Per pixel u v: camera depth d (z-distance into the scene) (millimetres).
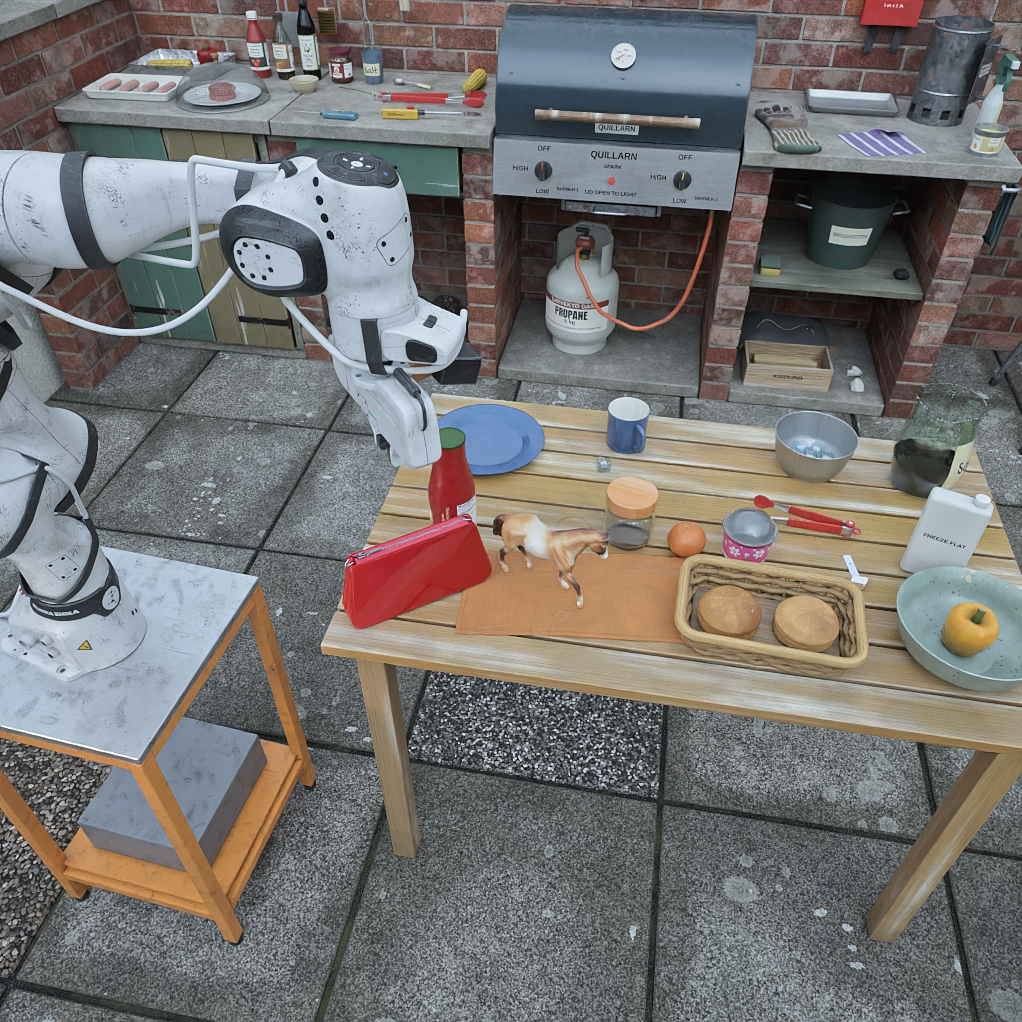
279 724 2056
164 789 1299
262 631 1547
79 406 3054
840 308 3343
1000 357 3313
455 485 1370
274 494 2692
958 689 1233
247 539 2538
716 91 2429
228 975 1633
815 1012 1585
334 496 2686
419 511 1521
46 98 2709
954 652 1262
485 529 1486
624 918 1715
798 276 2792
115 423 2976
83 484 1206
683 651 1285
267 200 756
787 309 3384
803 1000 1601
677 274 3369
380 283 777
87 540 1233
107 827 1592
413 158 2661
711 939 1683
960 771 1961
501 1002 1599
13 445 1126
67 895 1746
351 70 2928
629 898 1745
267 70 2975
